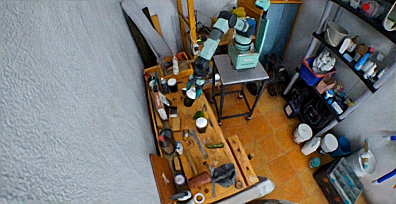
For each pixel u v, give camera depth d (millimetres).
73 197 194
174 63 1353
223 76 1331
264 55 2142
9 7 120
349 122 1336
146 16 1484
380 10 533
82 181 239
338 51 1024
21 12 149
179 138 1049
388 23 503
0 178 83
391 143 762
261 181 945
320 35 1186
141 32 1457
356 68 869
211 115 1133
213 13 1764
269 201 1029
